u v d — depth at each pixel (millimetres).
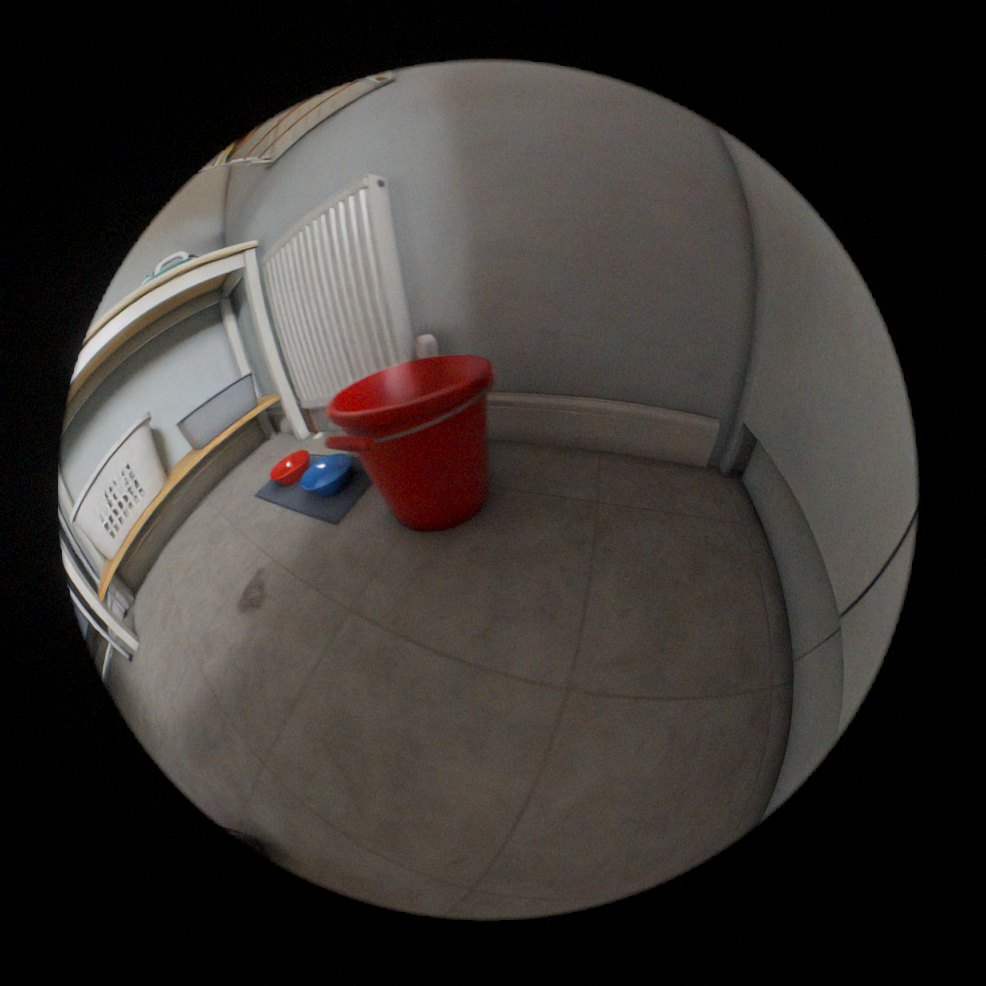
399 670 286
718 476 483
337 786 142
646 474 521
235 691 213
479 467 437
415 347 537
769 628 210
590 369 507
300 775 138
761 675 165
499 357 560
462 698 255
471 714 239
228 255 317
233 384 599
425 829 110
